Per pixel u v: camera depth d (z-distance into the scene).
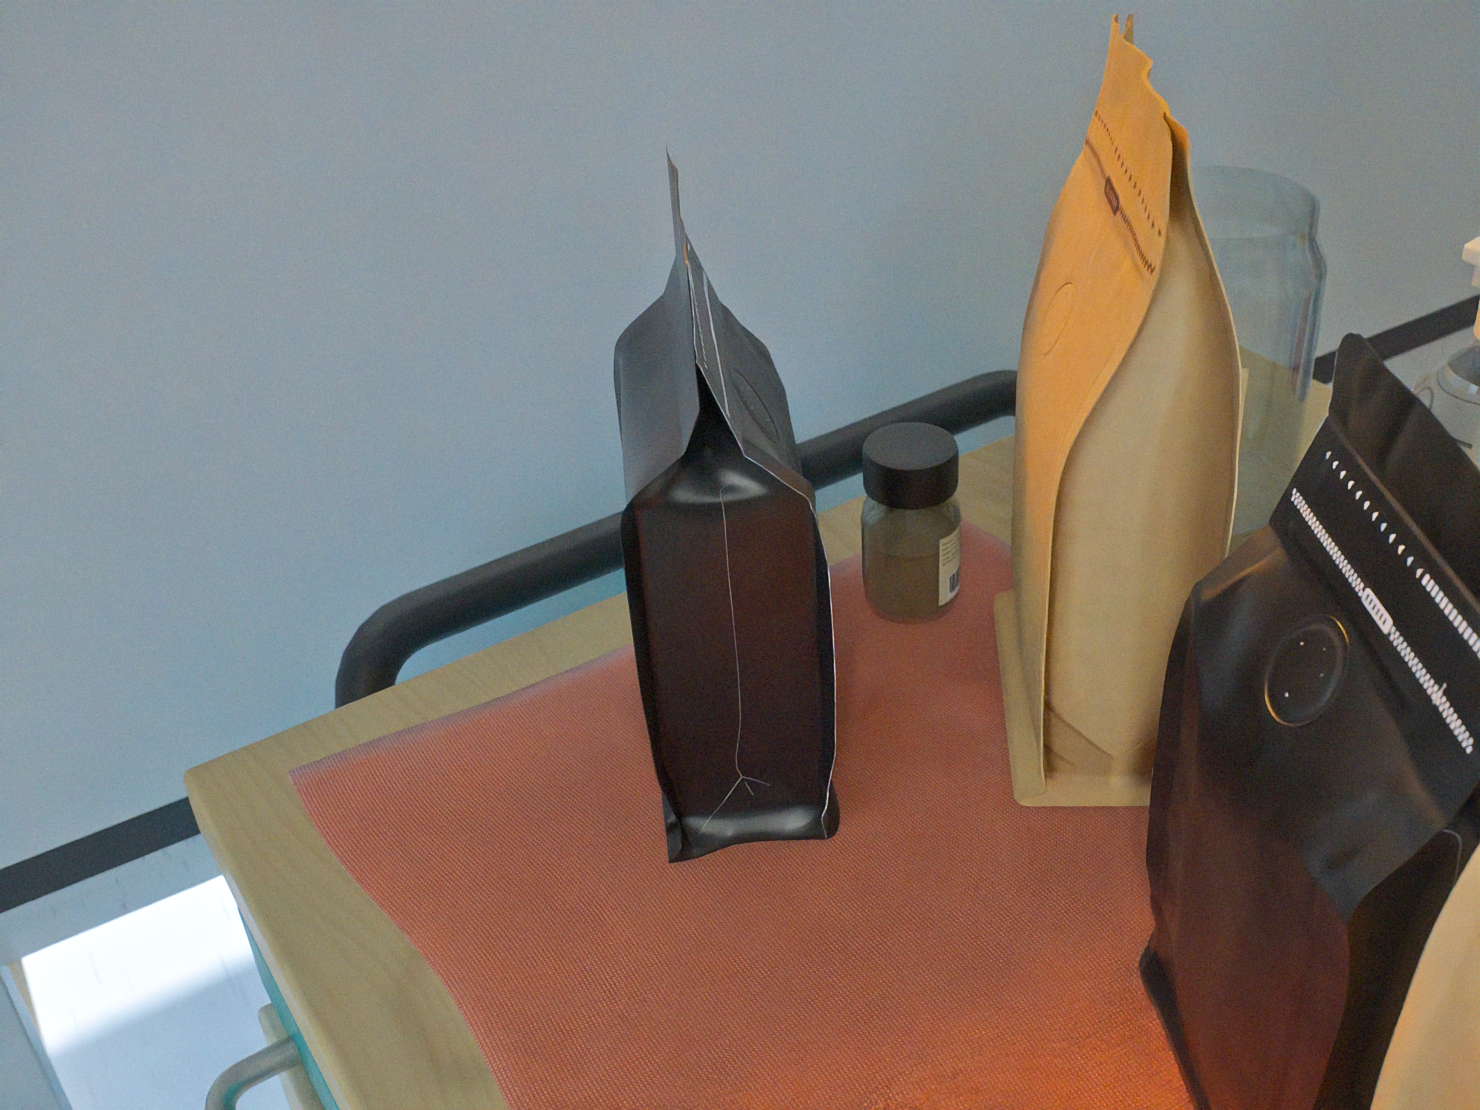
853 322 0.934
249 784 0.657
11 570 0.743
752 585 0.546
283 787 0.654
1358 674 0.405
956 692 0.678
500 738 0.670
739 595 0.548
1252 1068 0.444
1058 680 0.593
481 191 0.776
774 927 0.576
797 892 0.589
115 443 0.740
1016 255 0.976
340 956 0.577
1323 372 1.200
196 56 0.681
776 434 0.567
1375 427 0.413
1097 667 0.580
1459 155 1.154
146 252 0.708
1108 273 0.540
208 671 0.821
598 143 0.797
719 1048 0.533
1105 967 0.552
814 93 0.848
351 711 0.692
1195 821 0.476
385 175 0.748
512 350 0.826
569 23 0.760
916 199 0.916
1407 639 0.391
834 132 0.866
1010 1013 0.538
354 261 0.759
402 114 0.738
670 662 0.564
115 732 0.809
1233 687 0.451
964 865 0.595
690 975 0.559
